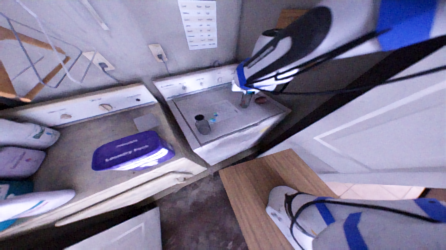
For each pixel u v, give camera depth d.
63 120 0.598
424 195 1.043
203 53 0.789
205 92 0.833
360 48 0.121
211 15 0.629
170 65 0.761
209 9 0.603
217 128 0.589
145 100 0.711
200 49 0.758
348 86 0.415
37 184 0.417
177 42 0.668
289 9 0.466
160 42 0.633
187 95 0.810
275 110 0.679
